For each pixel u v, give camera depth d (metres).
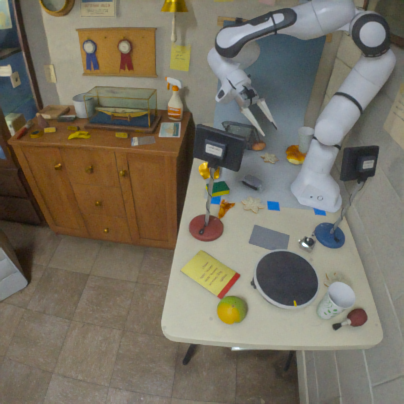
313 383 1.021
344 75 1.094
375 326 0.661
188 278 0.762
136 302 1.441
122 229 1.579
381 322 0.685
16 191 1.478
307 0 1.022
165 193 1.353
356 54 0.976
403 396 0.506
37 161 1.274
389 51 0.622
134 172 1.274
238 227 0.922
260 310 0.699
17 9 1.067
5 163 1.324
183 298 0.714
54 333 1.249
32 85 1.361
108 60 1.295
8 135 1.237
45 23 1.162
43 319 1.297
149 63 1.299
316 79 1.284
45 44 1.243
